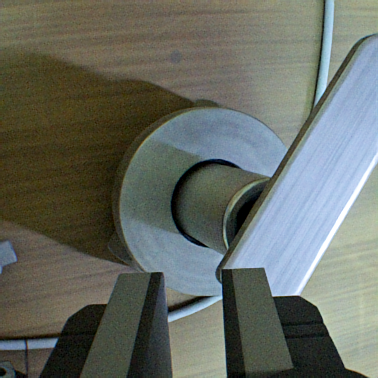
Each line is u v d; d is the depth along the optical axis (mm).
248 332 72
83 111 198
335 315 264
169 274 181
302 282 145
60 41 190
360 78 142
